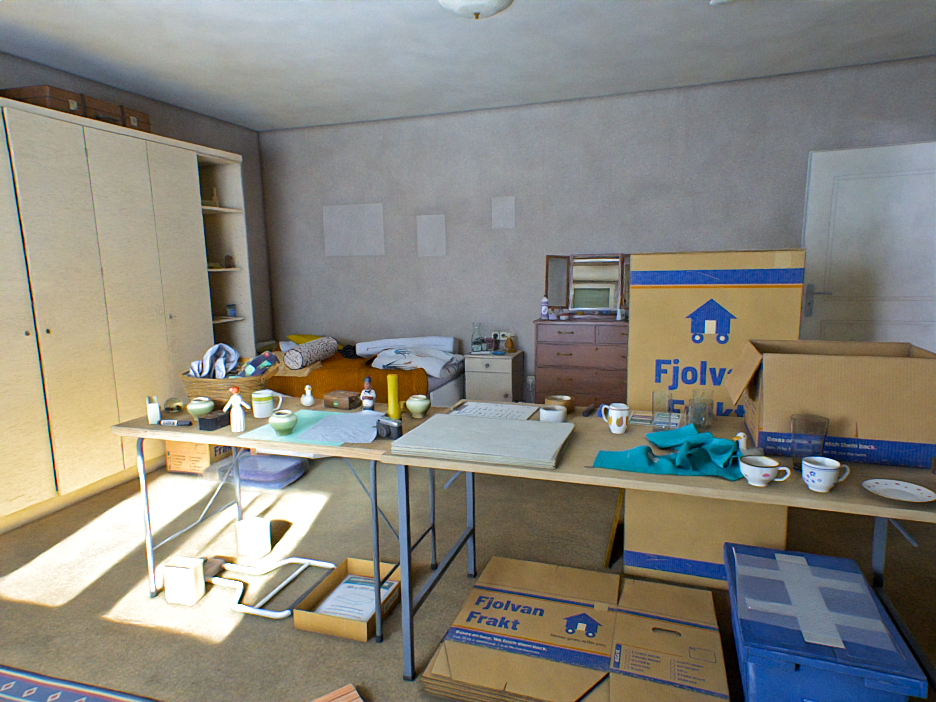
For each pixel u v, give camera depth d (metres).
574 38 3.405
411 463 1.781
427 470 3.846
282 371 4.789
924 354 1.787
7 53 3.595
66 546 2.942
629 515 2.514
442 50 3.548
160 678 1.997
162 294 3.919
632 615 2.139
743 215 4.449
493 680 1.825
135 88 4.272
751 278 2.225
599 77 4.148
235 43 3.406
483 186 5.044
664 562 2.497
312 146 5.503
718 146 4.432
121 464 3.678
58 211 3.251
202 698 1.900
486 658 1.923
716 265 2.256
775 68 4.087
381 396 4.501
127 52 3.555
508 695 1.791
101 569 2.711
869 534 2.909
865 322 4.167
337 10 2.973
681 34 3.398
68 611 2.398
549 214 4.902
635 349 2.399
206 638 2.194
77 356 3.374
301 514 3.223
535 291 5.039
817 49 3.744
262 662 2.055
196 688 1.945
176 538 2.986
